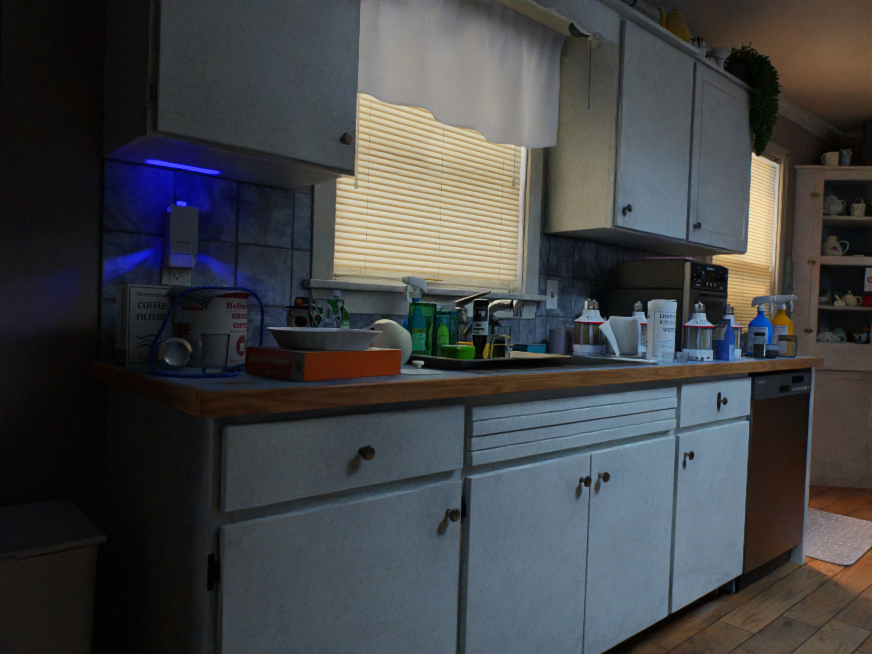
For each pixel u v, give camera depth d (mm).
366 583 1251
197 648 1095
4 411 1378
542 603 1621
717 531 2267
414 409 1315
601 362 2157
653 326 2196
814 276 4244
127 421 1391
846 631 2235
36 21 1387
